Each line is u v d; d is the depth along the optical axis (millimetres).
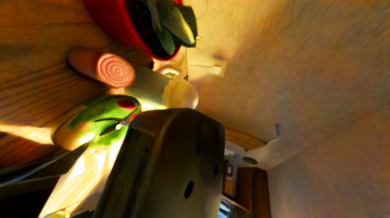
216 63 399
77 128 108
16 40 87
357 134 333
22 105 100
